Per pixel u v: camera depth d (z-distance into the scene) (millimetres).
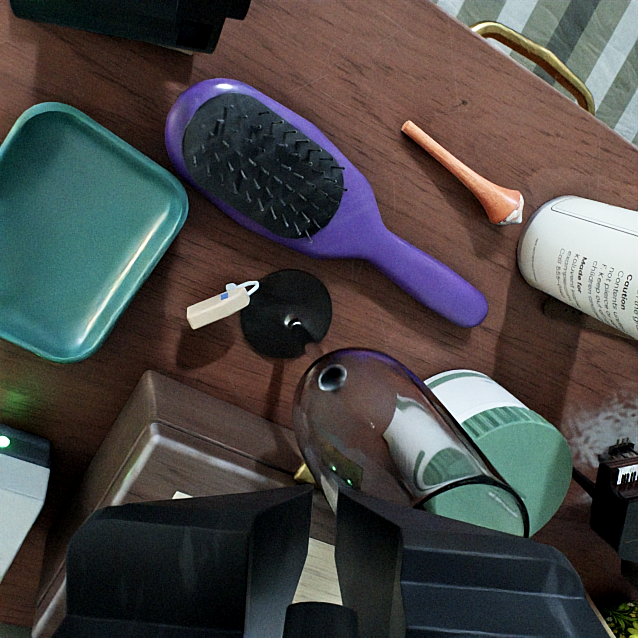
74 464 379
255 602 110
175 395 350
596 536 546
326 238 356
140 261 336
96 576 99
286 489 152
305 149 330
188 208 326
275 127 321
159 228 334
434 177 380
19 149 301
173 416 324
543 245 390
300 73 336
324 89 343
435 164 378
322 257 363
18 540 314
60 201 320
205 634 99
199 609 99
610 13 1293
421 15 344
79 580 99
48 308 337
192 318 341
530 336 446
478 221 400
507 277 422
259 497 129
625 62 1343
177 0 185
